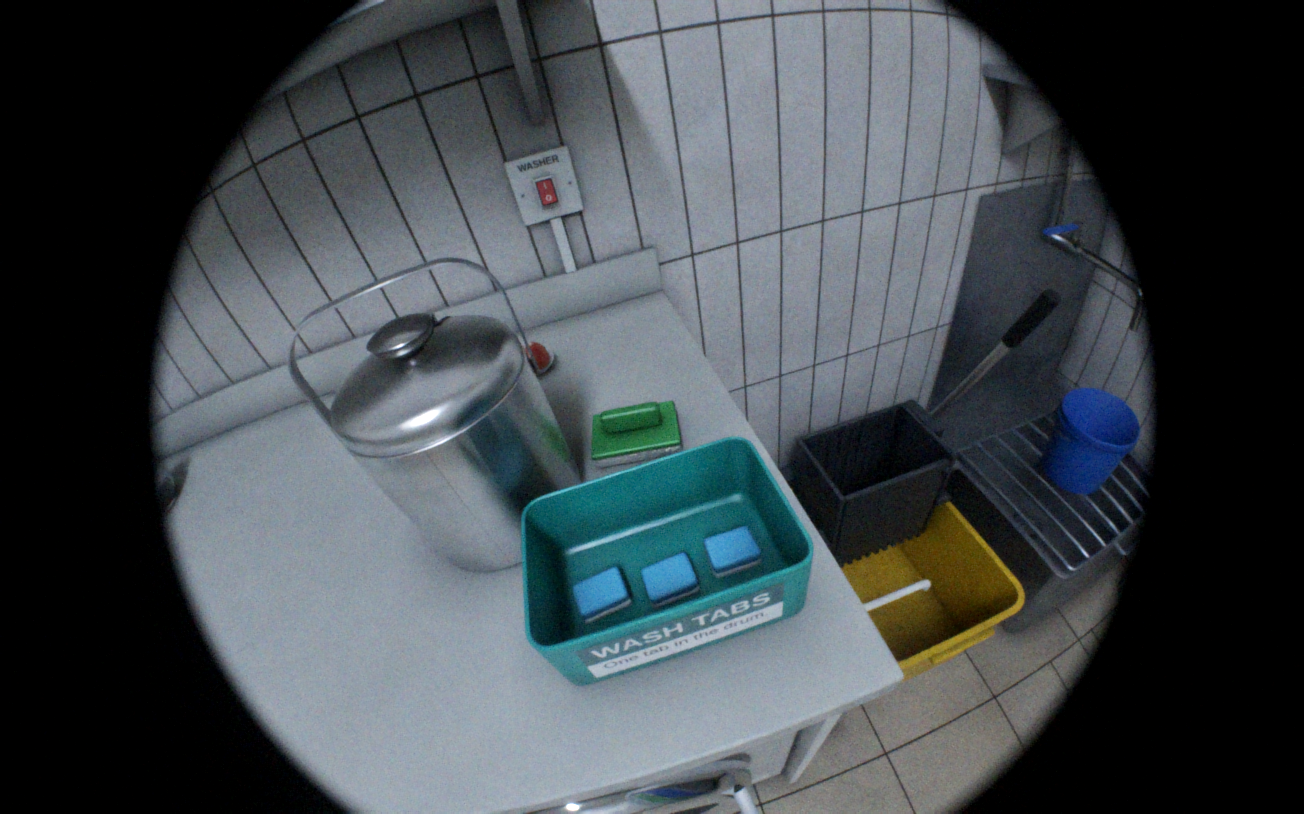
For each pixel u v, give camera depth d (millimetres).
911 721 898
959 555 897
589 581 324
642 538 364
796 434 1030
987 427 1107
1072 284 949
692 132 579
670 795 435
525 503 338
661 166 598
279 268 544
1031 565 861
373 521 438
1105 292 930
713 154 604
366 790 247
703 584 325
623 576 341
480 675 304
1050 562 812
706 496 371
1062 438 870
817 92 578
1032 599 874
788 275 758
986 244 810
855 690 255
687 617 251
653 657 278
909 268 810
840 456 968
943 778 790
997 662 938
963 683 927
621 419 426
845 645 277
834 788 836
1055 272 908
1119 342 927
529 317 675
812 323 836
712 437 441
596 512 349
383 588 374
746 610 266
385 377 286
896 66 573
